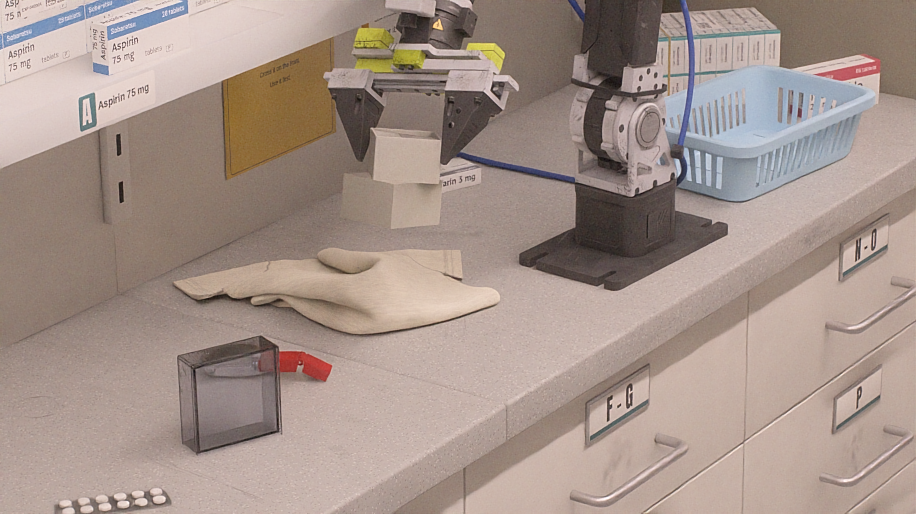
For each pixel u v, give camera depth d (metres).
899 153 3.169
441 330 2.701
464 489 2.549
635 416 2.784
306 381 2.591
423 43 2.530
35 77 2.394
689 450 2.894
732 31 3.321
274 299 2.751
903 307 3.266
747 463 3.010
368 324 2.683
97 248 2.770
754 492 3.038
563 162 3.161
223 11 2.576
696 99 3.164
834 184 3.074
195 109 2.853
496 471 2.586
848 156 3.162
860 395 3.207
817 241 2.994
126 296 2.805
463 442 2.487
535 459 2.640
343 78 2.574
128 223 2.801
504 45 3.303
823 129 3.087
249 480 2.394
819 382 3.119
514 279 2.824
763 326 2.978
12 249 2.668
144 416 2.524
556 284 2.809
